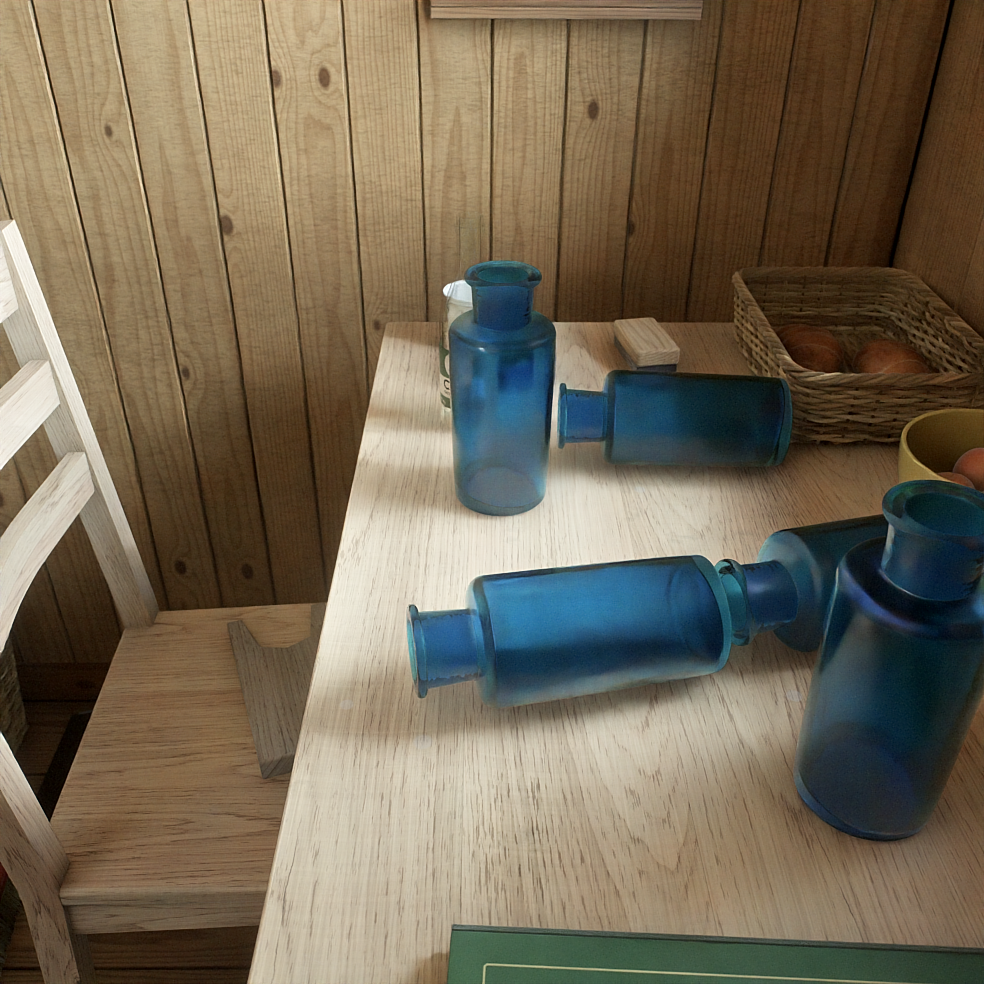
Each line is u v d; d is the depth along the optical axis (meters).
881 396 0.922
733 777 0.614
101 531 1.114
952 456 0.862
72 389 1.039
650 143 1.205
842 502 0.879
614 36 1.138
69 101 1.174
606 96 1.174
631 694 0.675
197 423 1.416
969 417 0.849
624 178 1.228
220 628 1.192
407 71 1.158
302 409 1.404
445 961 0.510
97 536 1.117
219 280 1.298
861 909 0.536
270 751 0.902
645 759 0.626
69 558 1.547
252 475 1.465
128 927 0.929
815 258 1.286
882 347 1.031
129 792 0.981
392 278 1.297
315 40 1.139
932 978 0.478
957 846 0.571
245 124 1.189
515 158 1.213
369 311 1.323
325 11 1.122
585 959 0.486
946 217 1.136
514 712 0.660
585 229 1.263
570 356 1.138
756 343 1.054
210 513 1.502
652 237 1.269
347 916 0.532
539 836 0.576
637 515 0.860
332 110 1.181
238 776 0.999
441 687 0.680
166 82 1.163
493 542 0.825
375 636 0.724
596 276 1.298
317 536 1.526
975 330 1.069
